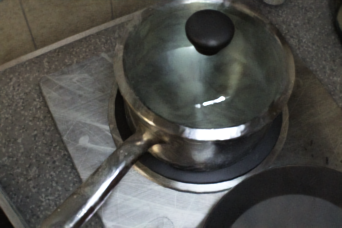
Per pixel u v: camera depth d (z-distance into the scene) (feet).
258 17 1.402
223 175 1.431
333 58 1.736
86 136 1.520
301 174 1.347
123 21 1.801
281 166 1.329
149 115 1.219
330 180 1.340
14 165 1.481
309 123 1.562
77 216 1.101
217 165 1.388
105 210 1.392
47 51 1.720
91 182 1.155
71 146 1.500
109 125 1.532
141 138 1.248
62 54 1.716
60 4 1.571
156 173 1.441
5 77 1.660
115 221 1.375
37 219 1.390
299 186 1.368
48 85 1.620
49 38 1.685
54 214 1.097
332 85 1.670
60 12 1.603
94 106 1.579
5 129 1.549
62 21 1.646
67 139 1.513
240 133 1.199
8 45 1.602
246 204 1.345
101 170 1.172
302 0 1.892
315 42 1.774
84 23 1.716
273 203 1.368
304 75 1.665
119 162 1.184
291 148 1.511
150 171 1.445
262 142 1.492
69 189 1.444
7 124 1.559
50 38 1.688
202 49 1.185
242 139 1.269
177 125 1.201
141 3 1.783
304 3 1.883
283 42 1.356
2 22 1.497
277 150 1.491
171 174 1.430
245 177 1.440
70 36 1.736
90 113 1.565
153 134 1.281
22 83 1.647
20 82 1.649
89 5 1.649
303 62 1.696
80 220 1.100
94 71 1.654
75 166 1.467
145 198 1.415
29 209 1.405
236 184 1.300
